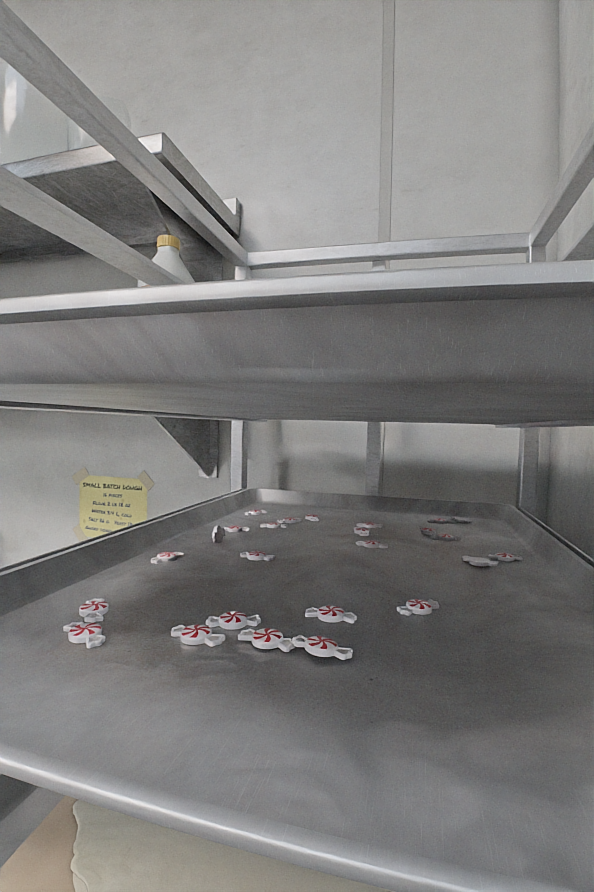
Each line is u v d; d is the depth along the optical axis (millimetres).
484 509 702
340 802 156
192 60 935
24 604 319
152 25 957
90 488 1037
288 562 445
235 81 911
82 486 1044
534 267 94
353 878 110
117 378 142
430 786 164
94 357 139
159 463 988
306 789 162
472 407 231
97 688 221
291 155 885
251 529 584
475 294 100
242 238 918
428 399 183
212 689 225
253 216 910
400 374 119
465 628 303
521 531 573
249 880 252
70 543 1060
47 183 755
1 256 1065
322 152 868
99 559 407
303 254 762
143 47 965
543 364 107
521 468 684
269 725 198
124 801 128
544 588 384
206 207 840
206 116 930
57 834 279
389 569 430
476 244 689
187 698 216
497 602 351
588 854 135
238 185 917
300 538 544
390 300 108
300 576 404
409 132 824
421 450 840
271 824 121
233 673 240
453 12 794
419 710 211
